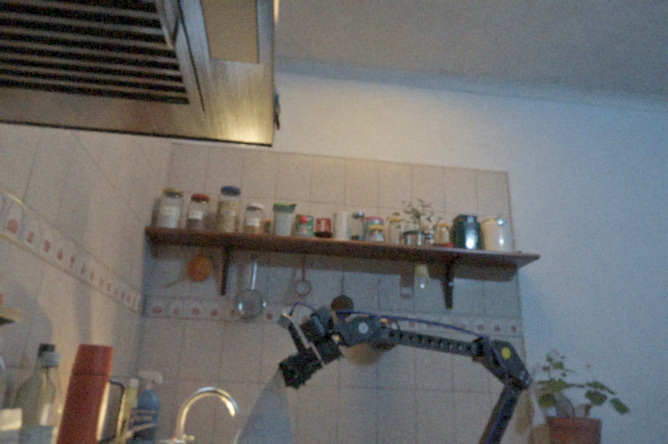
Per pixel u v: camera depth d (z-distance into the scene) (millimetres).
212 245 1954
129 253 1648
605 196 2293
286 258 2012
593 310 2092
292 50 2244
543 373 1975
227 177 2103
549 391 1953
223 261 1924
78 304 1254
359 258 2048
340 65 2322
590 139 2394
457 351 1207
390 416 1850
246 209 2064
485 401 1910
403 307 1999
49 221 1065
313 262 2020
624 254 2201
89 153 1252
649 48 2139
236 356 1859
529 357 1990
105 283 1440
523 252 2146
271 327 1911
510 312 2045
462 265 2091
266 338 1895
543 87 2422
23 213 953
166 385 1797
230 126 736
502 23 2031
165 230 1812
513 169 2285
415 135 2286
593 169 2336
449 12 1985
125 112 710
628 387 1996
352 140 2238
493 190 2233
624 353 2043
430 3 1943
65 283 1168
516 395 1223
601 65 2259
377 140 2253
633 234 2241
